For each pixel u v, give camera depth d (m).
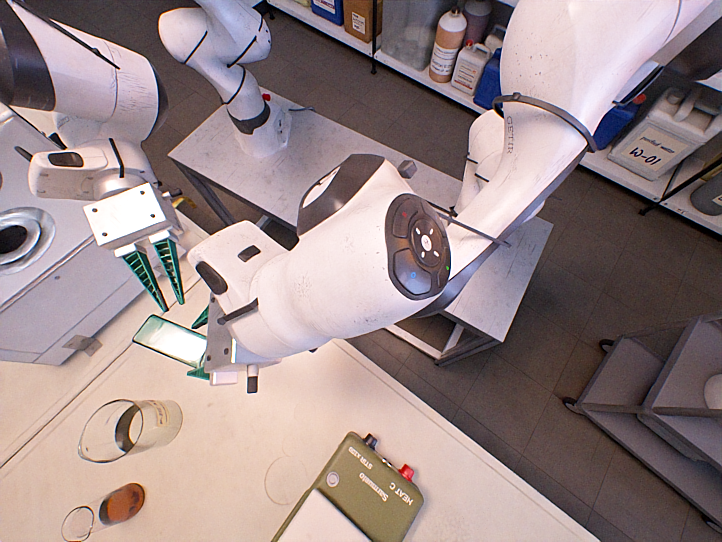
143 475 0.591
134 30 2.480
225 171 1.024
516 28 0.249
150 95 0.408
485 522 0.571
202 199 1.892
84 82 0.355
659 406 1.021
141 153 0.451
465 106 2.223
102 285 0.622
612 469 1.386
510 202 0.289
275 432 0.621
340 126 1.107
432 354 1.426
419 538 0.560
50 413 0.626
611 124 1.730
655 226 1.864
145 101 0.407
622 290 1.707
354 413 0.636
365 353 1.558
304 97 2.234
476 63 1.860
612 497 1.346
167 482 0.587
